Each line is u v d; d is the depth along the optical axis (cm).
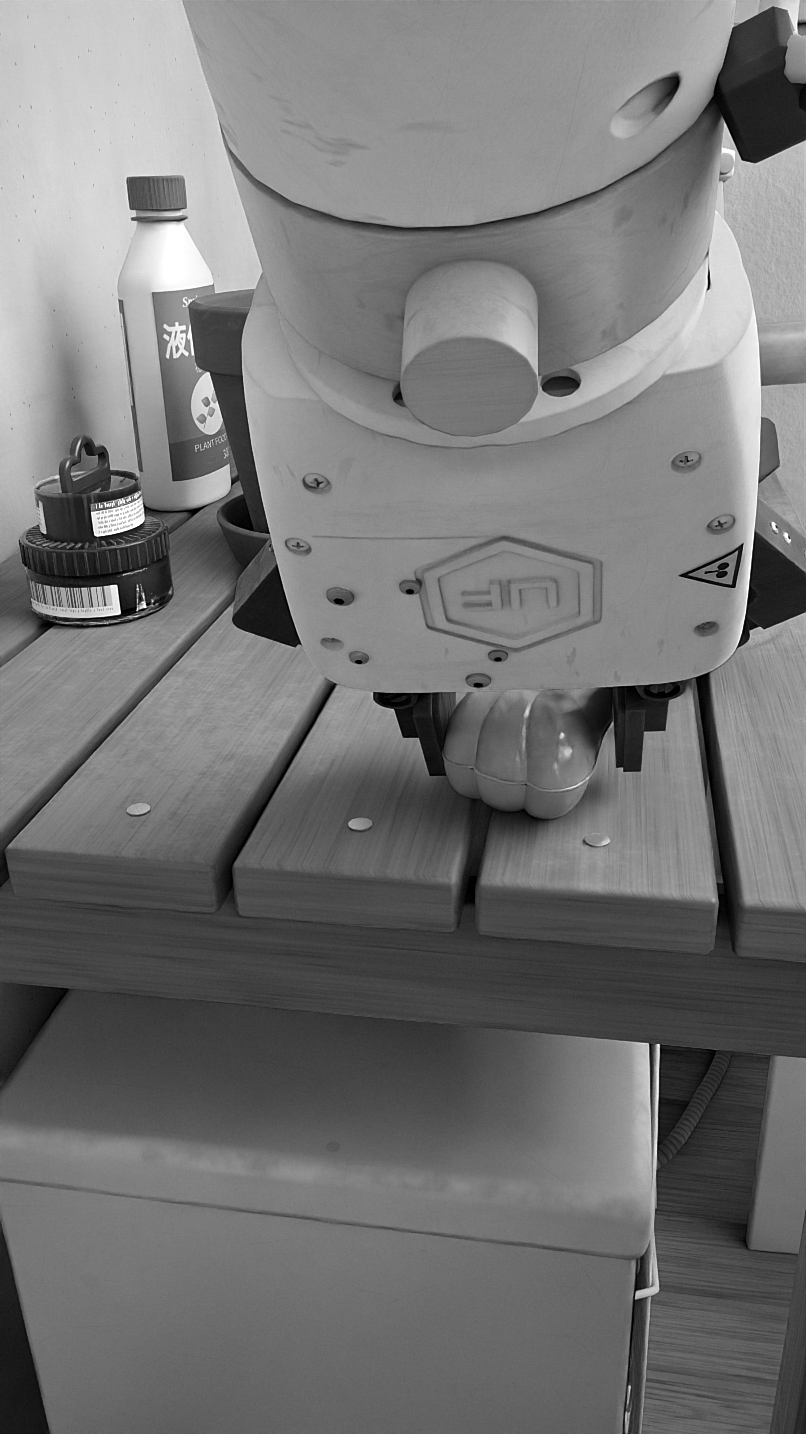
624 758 32.9
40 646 46.5
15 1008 63.6
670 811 33.3
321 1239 43.8
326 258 16.3
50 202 63.0
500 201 14.8
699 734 113.4
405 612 24.8
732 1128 115.5
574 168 14.7
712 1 14.3
